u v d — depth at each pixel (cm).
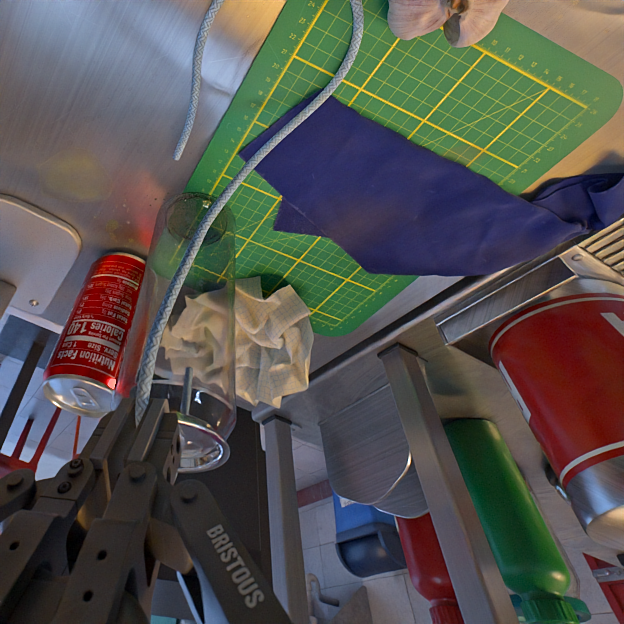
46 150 31.3
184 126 28.5
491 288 34.9
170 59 26.2
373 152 27.6
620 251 30.8
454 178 28.2
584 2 22.2
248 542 66.6
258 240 34.2
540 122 26.0
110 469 14.0
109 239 36.3
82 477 13.0
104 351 29.1
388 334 41.0
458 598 27.5
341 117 26.0
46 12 25.2
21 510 11.4
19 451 253.4
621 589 147.4
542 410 29.3
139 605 9.4
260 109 27.3
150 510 11.9
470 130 26.8
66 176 32.6
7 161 32.3
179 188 32.2
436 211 30.2
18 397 193.0
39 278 39.2
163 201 33.2
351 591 235.3
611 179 28.0
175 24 24.9
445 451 33.6
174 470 14.9
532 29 23.2
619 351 27.5
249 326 35.4
